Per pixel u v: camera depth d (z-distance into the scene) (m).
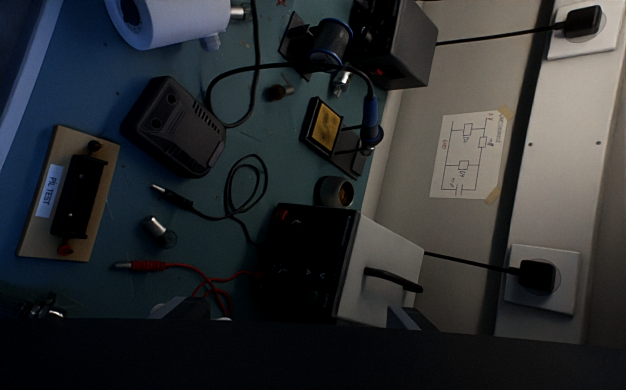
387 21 0.767
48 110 0.477
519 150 0.793
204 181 0.613
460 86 0.895
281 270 0.636
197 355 0.052
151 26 0.477
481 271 0.772
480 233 0.790
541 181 0.727
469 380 0.051
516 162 0.790
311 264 0.628
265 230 0.700
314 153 0.773
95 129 0.509
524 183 0.740
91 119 0.505
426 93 0.936
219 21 0.537
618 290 0.663
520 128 0.803
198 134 0.563
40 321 0.061
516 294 0.693
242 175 0.660
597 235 0.686
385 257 0.676
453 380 0.051
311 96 0.759
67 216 0.482
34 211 0.464
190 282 0.607
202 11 0.512
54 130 0.476
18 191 0.463
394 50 0.755
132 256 0.547
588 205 0.682
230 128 0.639
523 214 0.727
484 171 0.817
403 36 0.776
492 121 0.835
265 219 0.699
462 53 0.914
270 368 0.050
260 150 0.683
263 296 0.662
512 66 0.845
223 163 0.634
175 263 0.585
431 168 0.880
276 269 0.641
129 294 0.548
